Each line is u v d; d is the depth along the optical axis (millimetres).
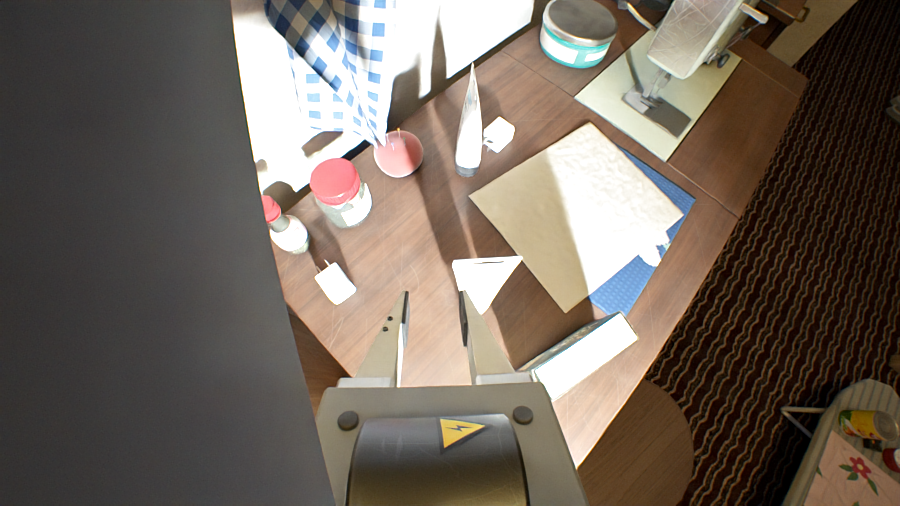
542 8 653
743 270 1266
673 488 607
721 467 997
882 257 1304
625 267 452
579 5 580
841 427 836
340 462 86
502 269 303
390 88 347
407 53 474
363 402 105
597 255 455
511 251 458
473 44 573
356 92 346
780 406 1068
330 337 410
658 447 639
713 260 460
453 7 475
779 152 1508
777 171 1462
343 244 457
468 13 507
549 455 88
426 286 438
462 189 493
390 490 64
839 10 1147
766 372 1115
